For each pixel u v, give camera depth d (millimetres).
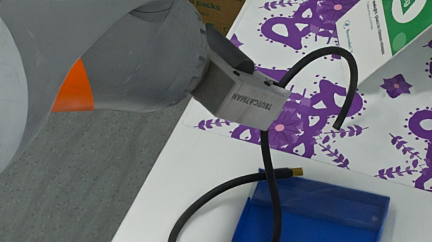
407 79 1139
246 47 1185
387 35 1099
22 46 586
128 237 1025
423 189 1042
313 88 1138
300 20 1208
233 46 896
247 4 1232
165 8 725
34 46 597
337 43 1180
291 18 1211
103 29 652
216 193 1033
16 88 573
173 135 1107
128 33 721
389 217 1023
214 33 906
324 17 1209
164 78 795
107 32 712
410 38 1066
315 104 1123
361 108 1116
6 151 582
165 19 744
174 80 804
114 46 720
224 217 1034
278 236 983
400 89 1130
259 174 1027
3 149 576
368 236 1000
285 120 1111
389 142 1083
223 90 853
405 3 1090
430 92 1125
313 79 1147
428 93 1125
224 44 896
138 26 724
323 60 1164
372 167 1063
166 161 1084
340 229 1007
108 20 656
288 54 1174
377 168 1062
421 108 1111
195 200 1049
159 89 800
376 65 1099
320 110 1117
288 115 1115
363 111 1113
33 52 595
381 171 1059
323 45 1179
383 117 1106
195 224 1030
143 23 725
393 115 1107
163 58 782
